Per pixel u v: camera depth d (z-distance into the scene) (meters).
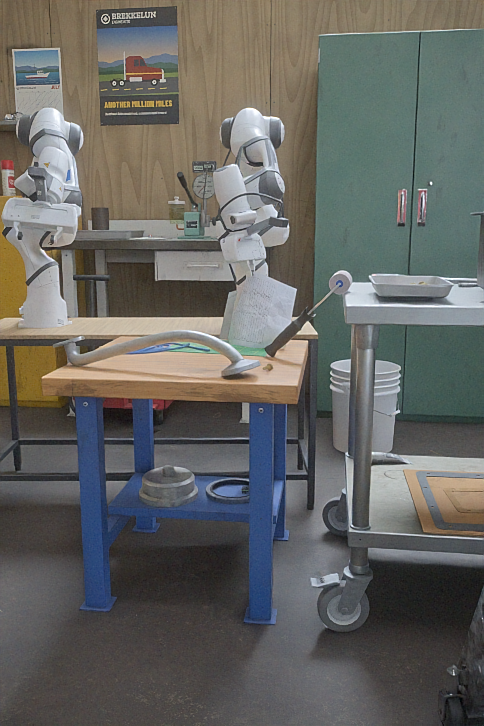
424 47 3.019
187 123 3.688
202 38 3.592
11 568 1.926
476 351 3.249
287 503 2.377
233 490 1.977
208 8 3.558
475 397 3.293
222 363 1.719
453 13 3.407
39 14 3.681
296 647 1.564
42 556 1.996
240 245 1.891
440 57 3.018
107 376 1.570
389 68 3.055
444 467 1.968
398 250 3.206
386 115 3.096
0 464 2.767
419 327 3.264
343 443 2.899
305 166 3.649
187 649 1.557
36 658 1.525
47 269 2.309
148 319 2.545
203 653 1.542
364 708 1.366
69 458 2.839
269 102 3.610
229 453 2.901
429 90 3.051
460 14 3.404
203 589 1.814
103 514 1.681
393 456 1.998
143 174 3.775
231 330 1.956
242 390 1.503
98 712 1.355
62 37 3.688
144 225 3.790
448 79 3.031
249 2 3.526
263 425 1.565
